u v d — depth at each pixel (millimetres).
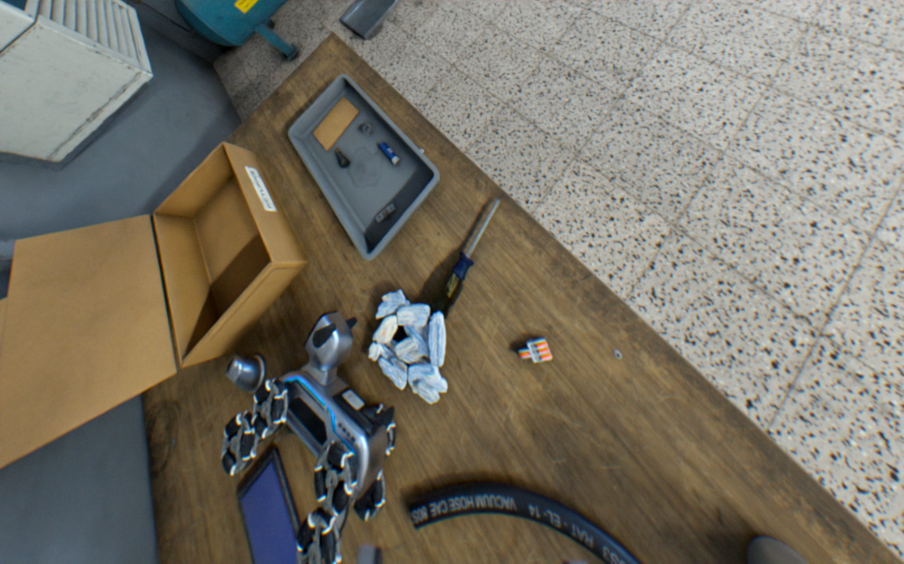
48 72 725
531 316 462
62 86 753
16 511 429
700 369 876
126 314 536
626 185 1139
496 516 383
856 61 1079
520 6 1684
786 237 939
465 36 1716
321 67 873
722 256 967
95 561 445
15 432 393
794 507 319
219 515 478
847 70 1076
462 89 1565
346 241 612
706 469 347
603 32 1450
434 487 413
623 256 1048
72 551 438
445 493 397
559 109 1352
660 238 1037
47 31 691
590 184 1180
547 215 1180
